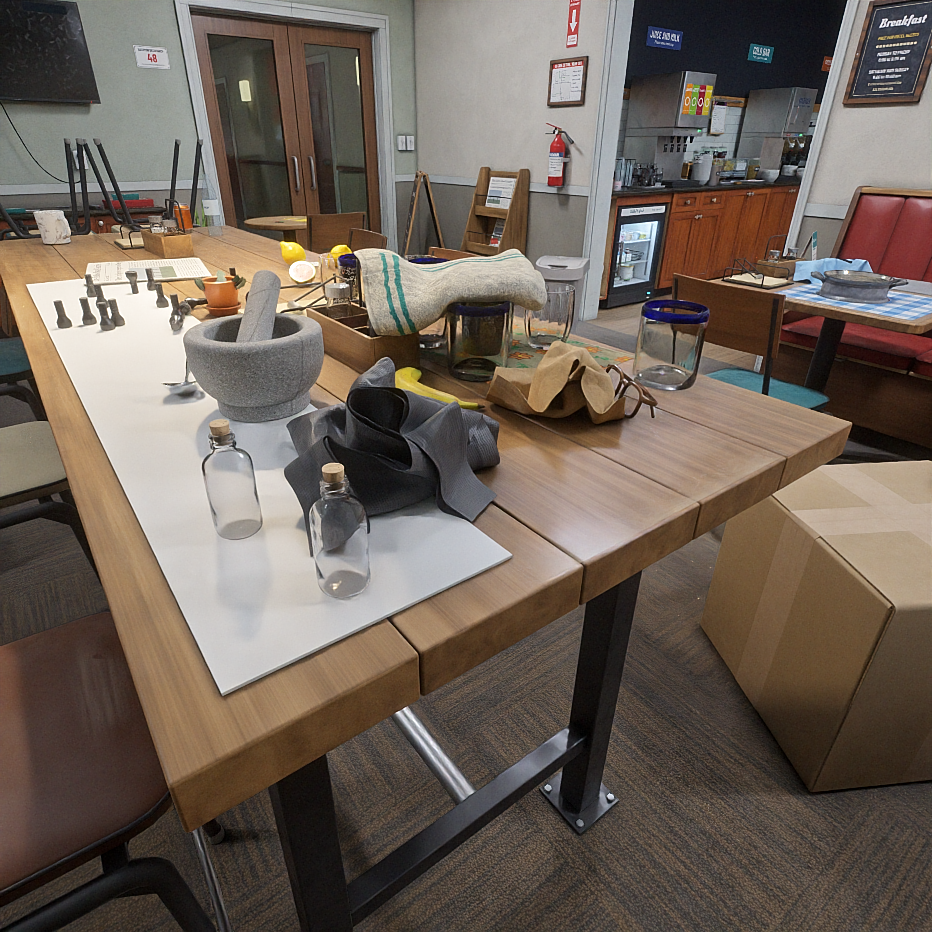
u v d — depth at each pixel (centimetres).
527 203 475.0
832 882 111.9
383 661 39.1
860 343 261.6
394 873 90.6
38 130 406.1
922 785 128.9
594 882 111.6
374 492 53.6
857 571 111.1
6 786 59.2
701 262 546.1
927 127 268.7
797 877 112.6
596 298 463.9
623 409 71.2
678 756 134.7
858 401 269.7
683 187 489.0
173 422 71.4
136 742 64.6
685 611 176.6
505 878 112.2
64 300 125.5
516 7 432.5
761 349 174.9
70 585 185.3
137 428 69.8
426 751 109.2
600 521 53.8
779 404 78.3
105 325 105.0
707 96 472.3
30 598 180.0
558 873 113.0
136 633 41.2
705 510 57.7
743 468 62.7
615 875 112.7
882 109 279.8
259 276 75.4
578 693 110.7
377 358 84.2
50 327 107.3
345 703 37.2
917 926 105.6
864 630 109.0
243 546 49.6
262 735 34.2
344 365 91.0
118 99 425.1
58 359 92.7
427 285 84.4
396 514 54.0
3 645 78.1
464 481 55.8
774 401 79.2
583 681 108.4
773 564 135.1
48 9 380.2
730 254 569.0
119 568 47.5
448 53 502.1
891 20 267.4
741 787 128.3
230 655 39.1
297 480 52.9
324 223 340.5
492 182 495.6
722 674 155.7
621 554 51.0
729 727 141.5
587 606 101.5
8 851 54.8
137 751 63.7
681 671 156.5
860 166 292.8
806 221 318.9
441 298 80.4
